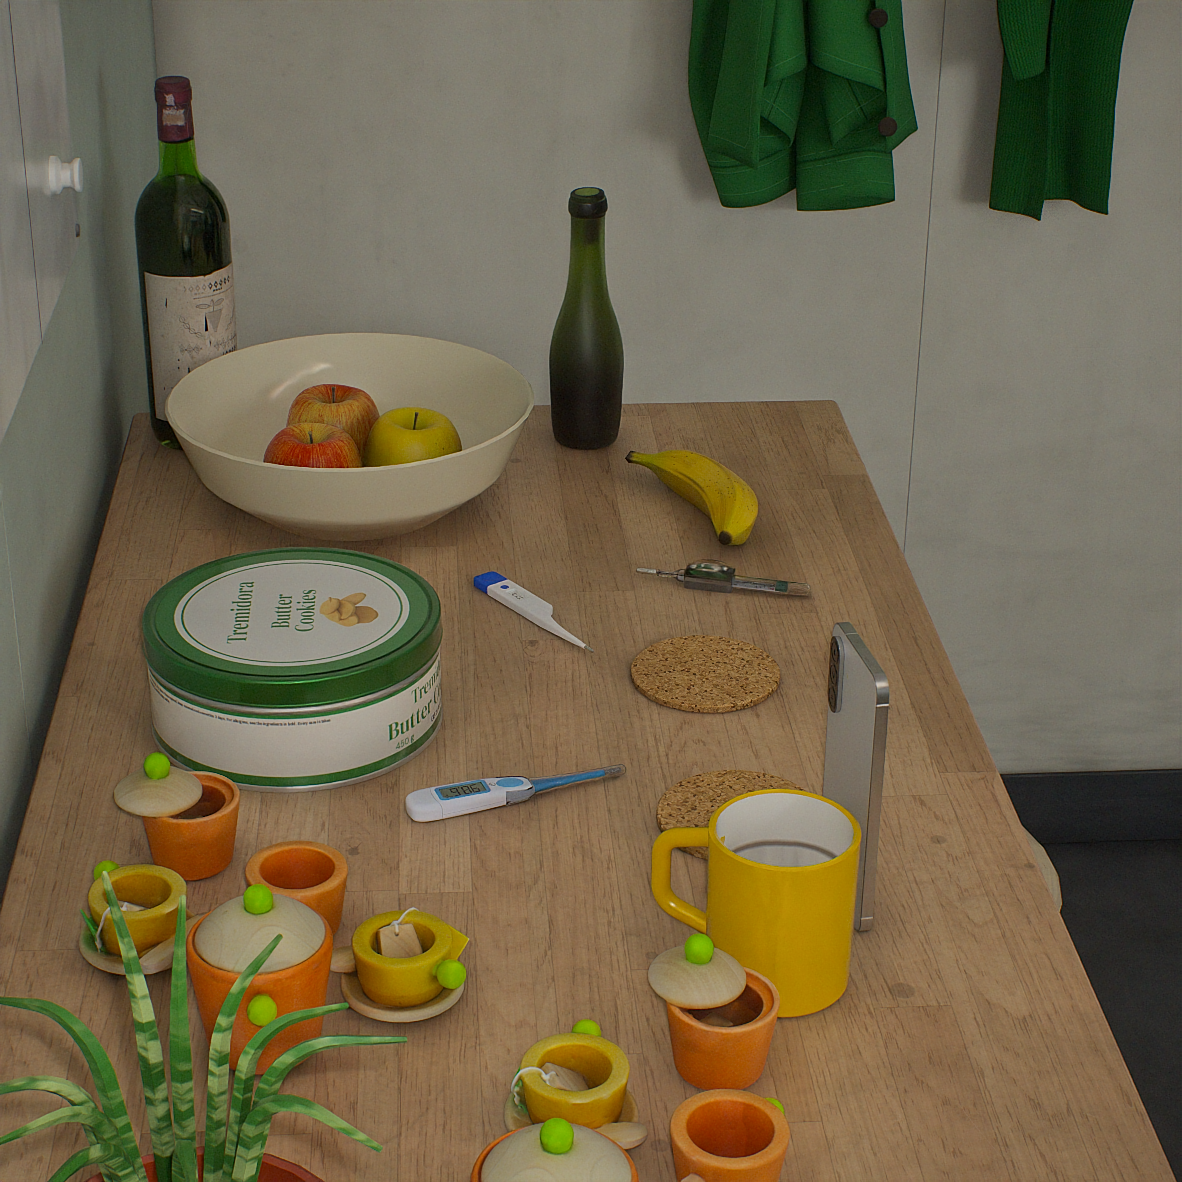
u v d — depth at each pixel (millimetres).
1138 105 2395
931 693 1561
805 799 1264
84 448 1770
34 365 1553
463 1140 1153
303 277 2417
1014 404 2533
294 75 2324
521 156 2376
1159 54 2373
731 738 1506
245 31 2302
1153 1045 2435
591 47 2331
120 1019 1237
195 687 1426
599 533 1780
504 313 2449
